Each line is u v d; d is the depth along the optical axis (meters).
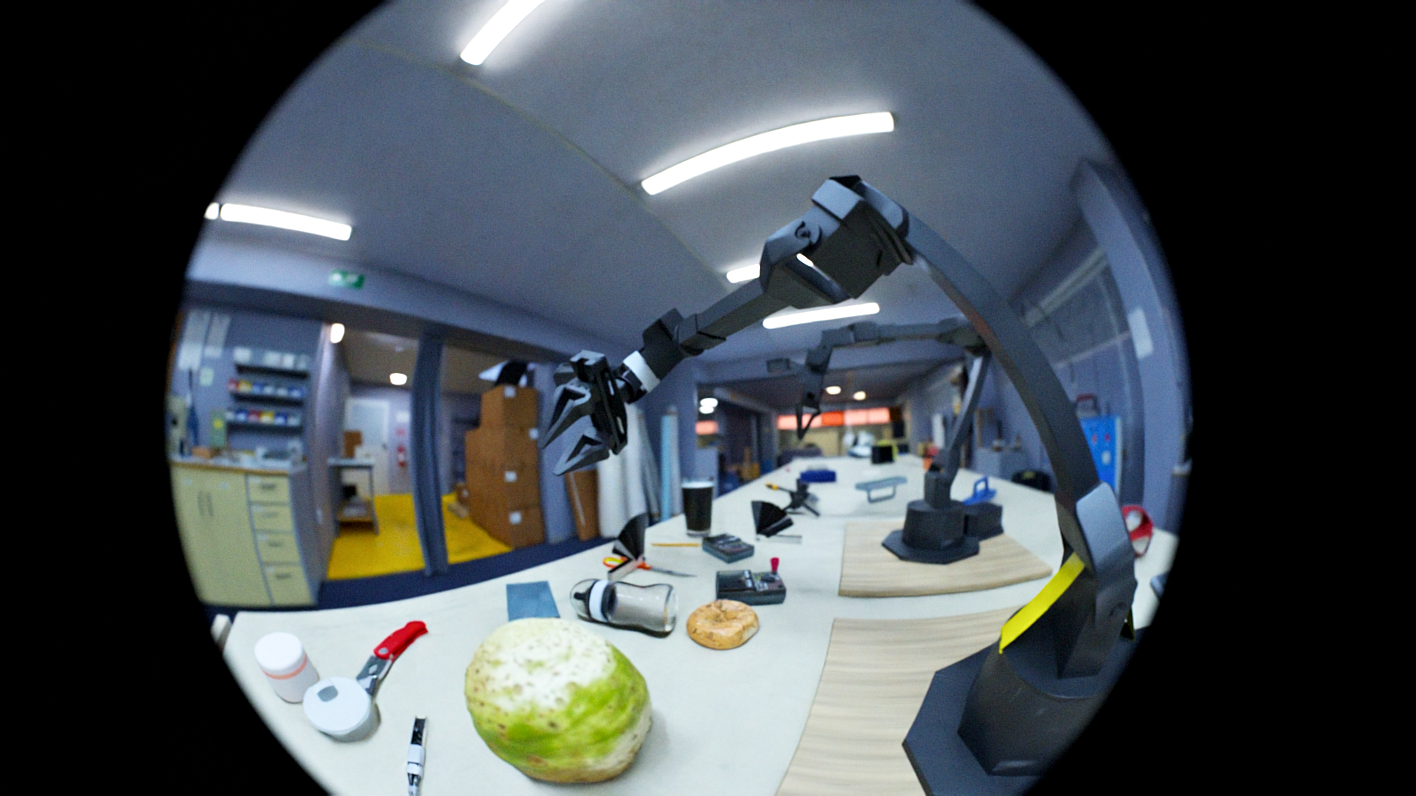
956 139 0.459
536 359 2.830
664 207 1.318
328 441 1.653
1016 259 0.985
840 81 0.450
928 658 0.144
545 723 0.079
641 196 1.222
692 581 0.447
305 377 0.880
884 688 0.134
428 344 1.855
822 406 9.506
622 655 0.144
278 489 0.484
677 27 0.325
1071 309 0.663
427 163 0.641
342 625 0.129
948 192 0.795
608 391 0.355
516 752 0.063
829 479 1.366
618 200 1.236
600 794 0.073
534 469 2.842
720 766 0.103
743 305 0.259
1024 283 1.181
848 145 0.765
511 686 0.090
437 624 0.229
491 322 2.052
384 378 3.710
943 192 0.813
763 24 0.281
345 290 0.952
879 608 0.275
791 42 0.335
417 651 0.165
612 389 0.371
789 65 0.441
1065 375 0.911
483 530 2.938
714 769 0.101
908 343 3.040
